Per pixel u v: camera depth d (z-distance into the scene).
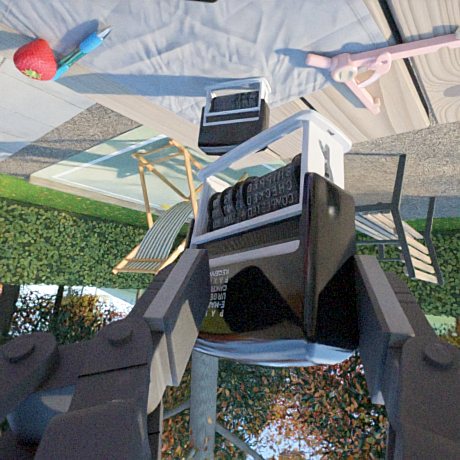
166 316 0.074
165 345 0.076
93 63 0.342
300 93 0.369
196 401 5.853
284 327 0.084
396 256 4.934
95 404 0.053
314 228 0.091
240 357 0.098
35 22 0.291
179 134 0.497
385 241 2.172
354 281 0.097
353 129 0.443
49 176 3.385
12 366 0.061
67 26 0.293
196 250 0.105
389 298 0.079
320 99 0.379
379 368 0.072
